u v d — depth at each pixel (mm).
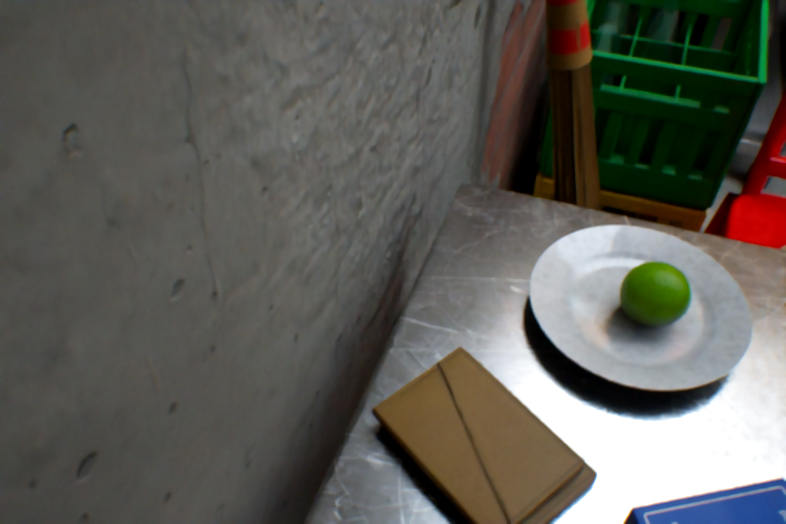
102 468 264
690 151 1124
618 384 455
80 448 248
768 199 1021
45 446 229
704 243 543
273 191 347
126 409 270
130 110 229
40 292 210
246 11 282
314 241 417
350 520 395
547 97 1618
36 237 203
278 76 322
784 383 453
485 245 546
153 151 246
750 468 412
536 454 397
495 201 582
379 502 402
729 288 488
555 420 437
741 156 1722
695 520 372
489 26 764
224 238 311
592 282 510
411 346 479
